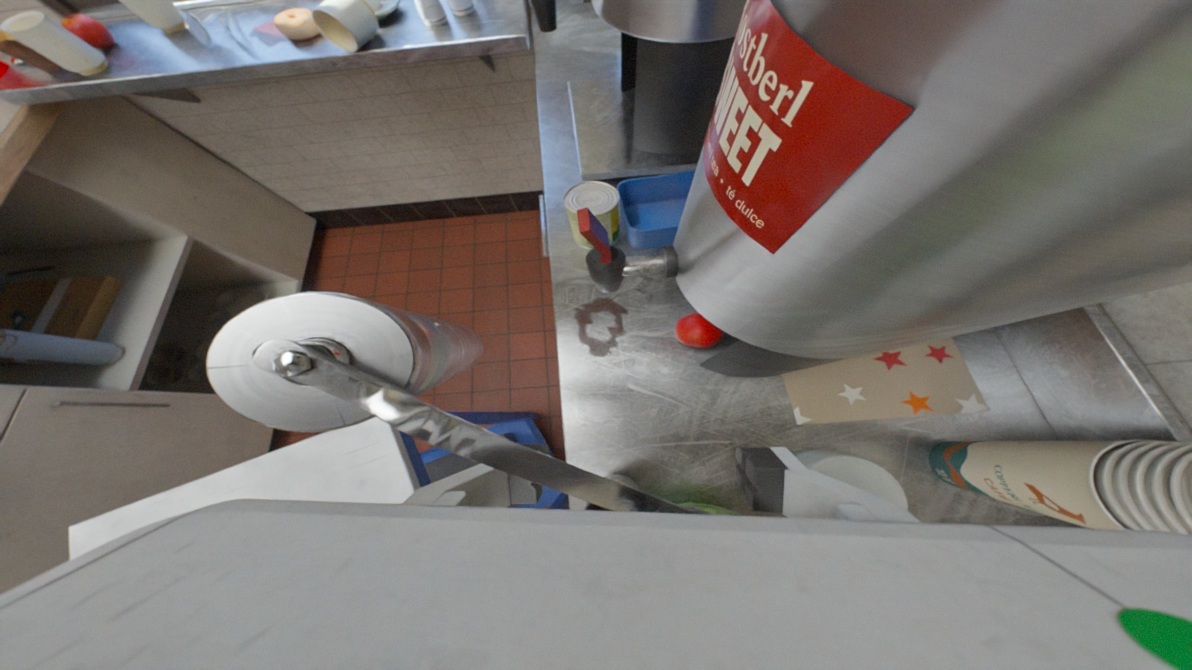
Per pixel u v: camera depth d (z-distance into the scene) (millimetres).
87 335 982
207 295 1505
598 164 596
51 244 1113
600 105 649
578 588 51
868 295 168
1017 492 322
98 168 937
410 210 1639
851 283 164
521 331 1479
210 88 1012
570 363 499
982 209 105
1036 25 70
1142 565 52
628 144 609
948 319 172
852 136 110
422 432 88
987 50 77
